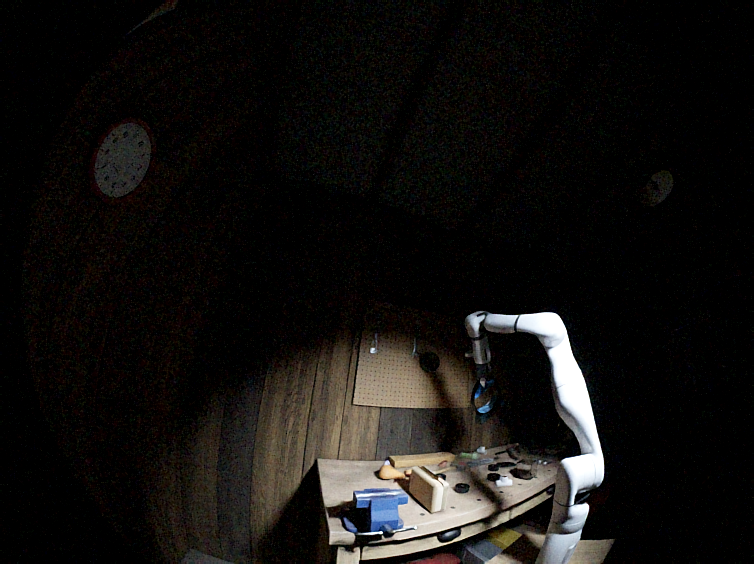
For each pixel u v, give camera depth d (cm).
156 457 43.7
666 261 150.9
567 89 69.4
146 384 47.5
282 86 92.7
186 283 71.8
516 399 138.0
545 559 14.1
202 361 87.3
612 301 239.5
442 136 120.6
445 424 115.4
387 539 36.2
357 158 136.8
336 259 135.9
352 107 108.1
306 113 109.3
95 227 22.6
